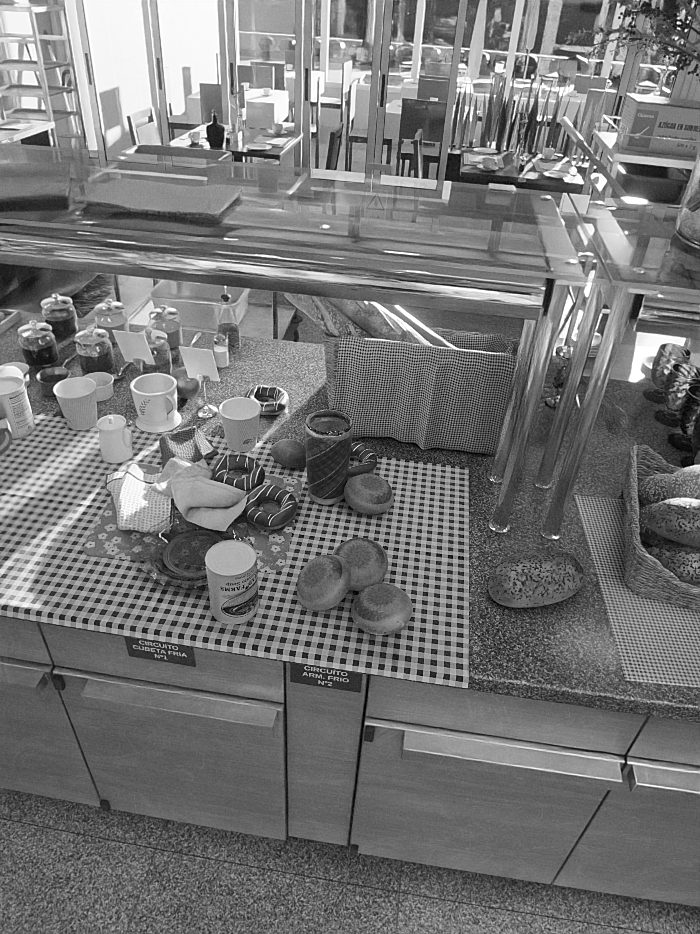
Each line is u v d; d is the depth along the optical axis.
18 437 1.427
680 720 1.007
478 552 1.228
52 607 1.062
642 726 1.100
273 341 1.870
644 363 3.159
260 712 1.185
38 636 1.181
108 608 1.069
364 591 1.068
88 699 1.195
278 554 1.191
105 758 1.399
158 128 5.220
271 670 1.141
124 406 1.557
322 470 1.249
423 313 4.210
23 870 1.519
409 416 1.440
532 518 1.315
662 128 2.522
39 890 1.488
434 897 1.528
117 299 3.201
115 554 1.167
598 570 1.205
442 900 1.524
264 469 1.391
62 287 4.229
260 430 1.509
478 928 1.480
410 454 1.467
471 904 1.520
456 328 4.058
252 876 1.543
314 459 1.241
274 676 1.151
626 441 1.560
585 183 3.011
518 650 1.051
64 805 1.646
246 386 1.662
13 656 1.233
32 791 1.555
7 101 4.498
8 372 1.467
